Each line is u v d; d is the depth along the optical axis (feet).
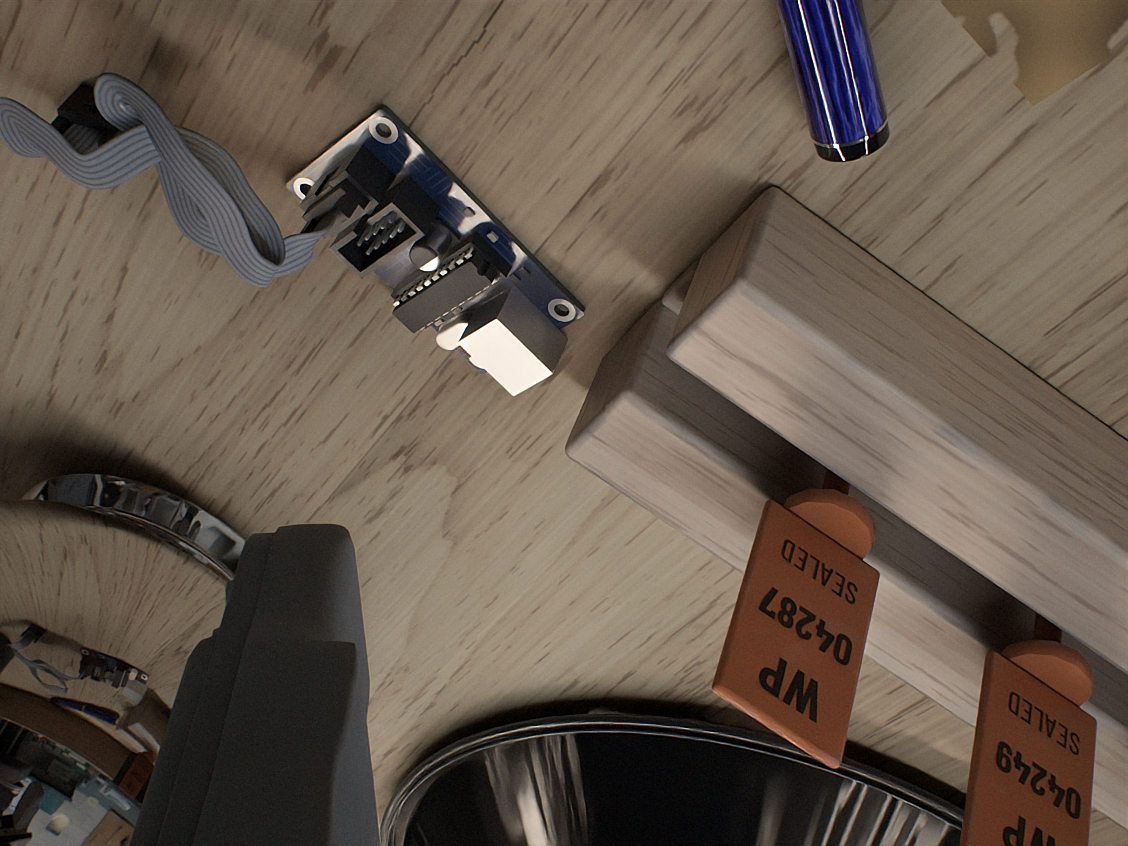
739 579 1.194
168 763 0.461
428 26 0.934
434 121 0.980
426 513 1.248
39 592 1.126
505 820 1.408
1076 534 0.929
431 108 0.974
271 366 1.180
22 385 1.282
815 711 0.871
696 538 1.027
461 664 1.377
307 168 1.028
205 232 0.960
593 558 1.227
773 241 0.906
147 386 1.238
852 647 0.912
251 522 1.322
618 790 1.338
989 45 0.841
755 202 0.940
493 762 1.415
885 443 0.922
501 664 1.360
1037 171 0.885
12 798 1.049
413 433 1.186
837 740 0.870
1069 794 0.944
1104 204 0.887
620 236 1.000
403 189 0.999
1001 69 0.849
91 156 0.943
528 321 1.043
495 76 0.944
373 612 1.361
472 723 1.437
